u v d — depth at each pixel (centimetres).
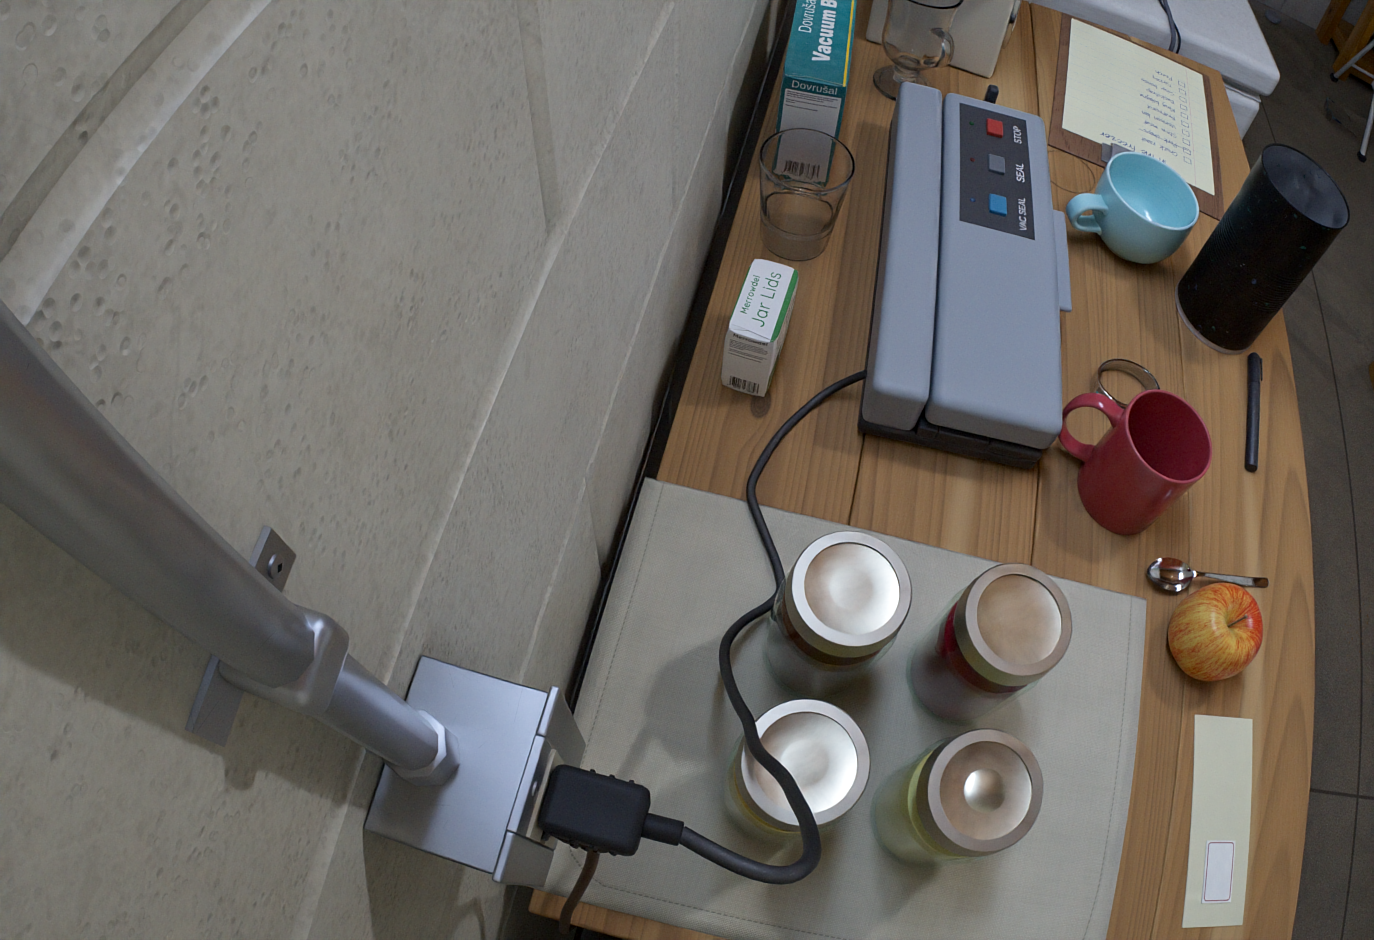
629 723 60.3
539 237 32.9
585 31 30.7
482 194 26.0
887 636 49.6
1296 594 63.5
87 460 9.3
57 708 12.1
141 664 14.4
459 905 44.4
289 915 22.8
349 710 19.7
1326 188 60.2
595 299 44.0
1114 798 57.0
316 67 15.2
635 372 61.1
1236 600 56.6
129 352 12.5
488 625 38.8
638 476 74.3
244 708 18.8
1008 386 63.6
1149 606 63.5
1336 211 59.5
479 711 29.7
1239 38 100.8
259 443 17.3
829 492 67.8
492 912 54.3
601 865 56.1
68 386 9.1
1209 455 58.4
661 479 68.3
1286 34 249.2
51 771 12.0
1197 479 57.5
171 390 13.9
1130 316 75.7
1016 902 54.1
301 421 18.9
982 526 66.6
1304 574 64.2
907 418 65.9
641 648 62.7
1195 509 67.1
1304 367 177.7
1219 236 67.6
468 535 33.3
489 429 32.8
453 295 26.0
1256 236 62.2
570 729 34.0
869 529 66.5
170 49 11.5
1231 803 56.1
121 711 14.0
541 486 42.5
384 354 22.4
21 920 11.1
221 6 12.2
